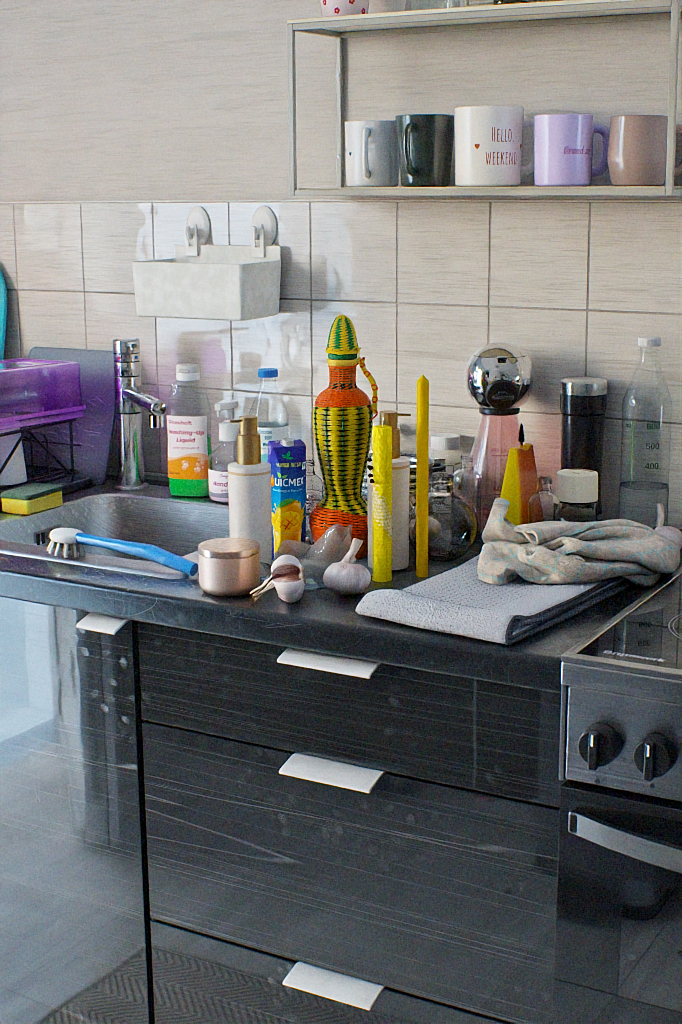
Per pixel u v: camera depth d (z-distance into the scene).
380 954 1.803
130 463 2.451
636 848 1.499
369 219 2.263
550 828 1.649
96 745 1.965
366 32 2.202
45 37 2.515
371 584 1.878
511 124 2.007
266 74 2.313
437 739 1.701
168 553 1.927
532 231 2.135
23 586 1.948
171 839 1.939
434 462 2.264
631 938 1.627
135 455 2.451
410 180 2.097
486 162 2.012
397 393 2.299
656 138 1.935
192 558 2.006
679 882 1.521
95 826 1.996
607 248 2.083
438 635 1.662
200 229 2.413
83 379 2.548
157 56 2.408
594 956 1.589
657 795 1.517
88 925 2.040
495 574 1.787
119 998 2.038
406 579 1.901
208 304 2.288
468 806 1.698
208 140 2.390
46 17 2.506
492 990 1.731
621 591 1.837
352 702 1.751
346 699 1.754
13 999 2.151
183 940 1.964
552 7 1.909
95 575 1.930
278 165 2.334
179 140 2.419
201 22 2.354
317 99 2.276
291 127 2.139
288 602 1.799
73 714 1.975
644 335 2.081
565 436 2.094
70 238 2.562
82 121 2.510
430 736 1.705
